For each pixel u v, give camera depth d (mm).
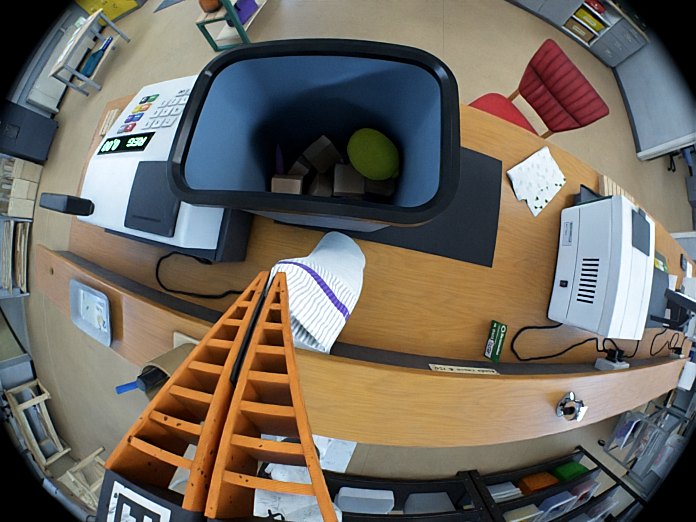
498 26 1351
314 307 123
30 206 1376
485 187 482
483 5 1345
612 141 1350
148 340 344
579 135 1362
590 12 852
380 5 1368
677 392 1143
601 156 1360
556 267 476
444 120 195
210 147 249
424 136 268
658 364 334
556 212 482
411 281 490
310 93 284
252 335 75
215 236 375
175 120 310
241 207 198
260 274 103
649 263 272
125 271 501
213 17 996
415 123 298
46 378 1517
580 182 478
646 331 478
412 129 313
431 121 243
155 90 345
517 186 479
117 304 345
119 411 1473
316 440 579
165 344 344
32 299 1492
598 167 1364
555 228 482
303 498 347
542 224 483
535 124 1372
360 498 1273
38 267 352
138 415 1467
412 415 339
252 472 53
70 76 1301
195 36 1395
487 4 1343
